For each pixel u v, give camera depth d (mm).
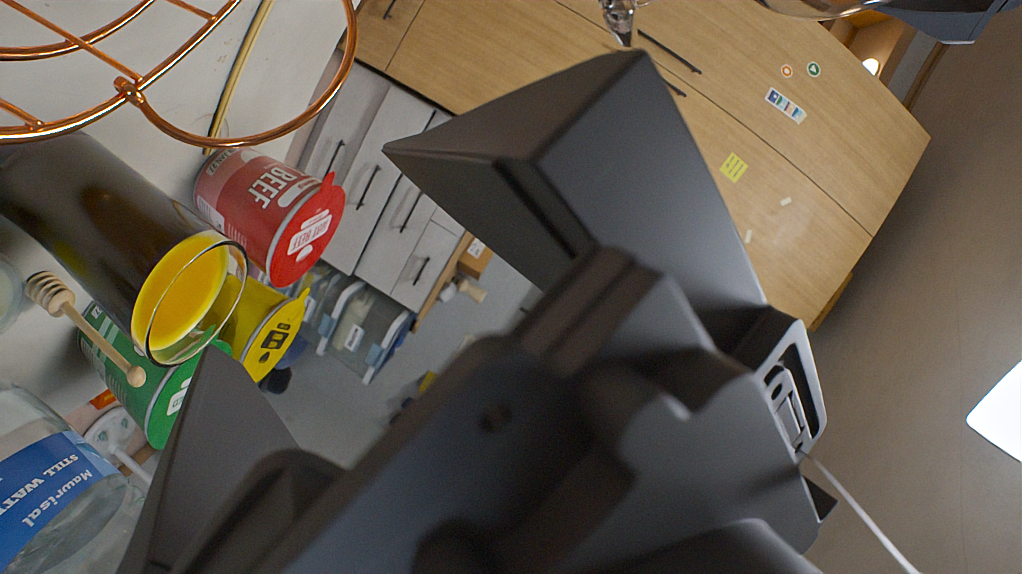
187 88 249
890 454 1089
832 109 1310
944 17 212
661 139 53
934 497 865
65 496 166
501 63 1414
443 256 1801
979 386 893
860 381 1382
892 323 1357
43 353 221
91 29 156
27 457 168
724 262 65
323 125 1732
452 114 1744
